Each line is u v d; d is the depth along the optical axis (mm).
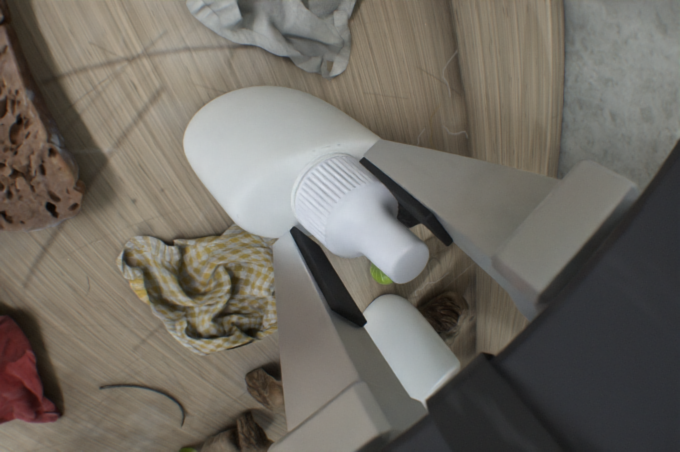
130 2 114
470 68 211
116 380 198
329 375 59
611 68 142
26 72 98
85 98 123
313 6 153
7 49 85
